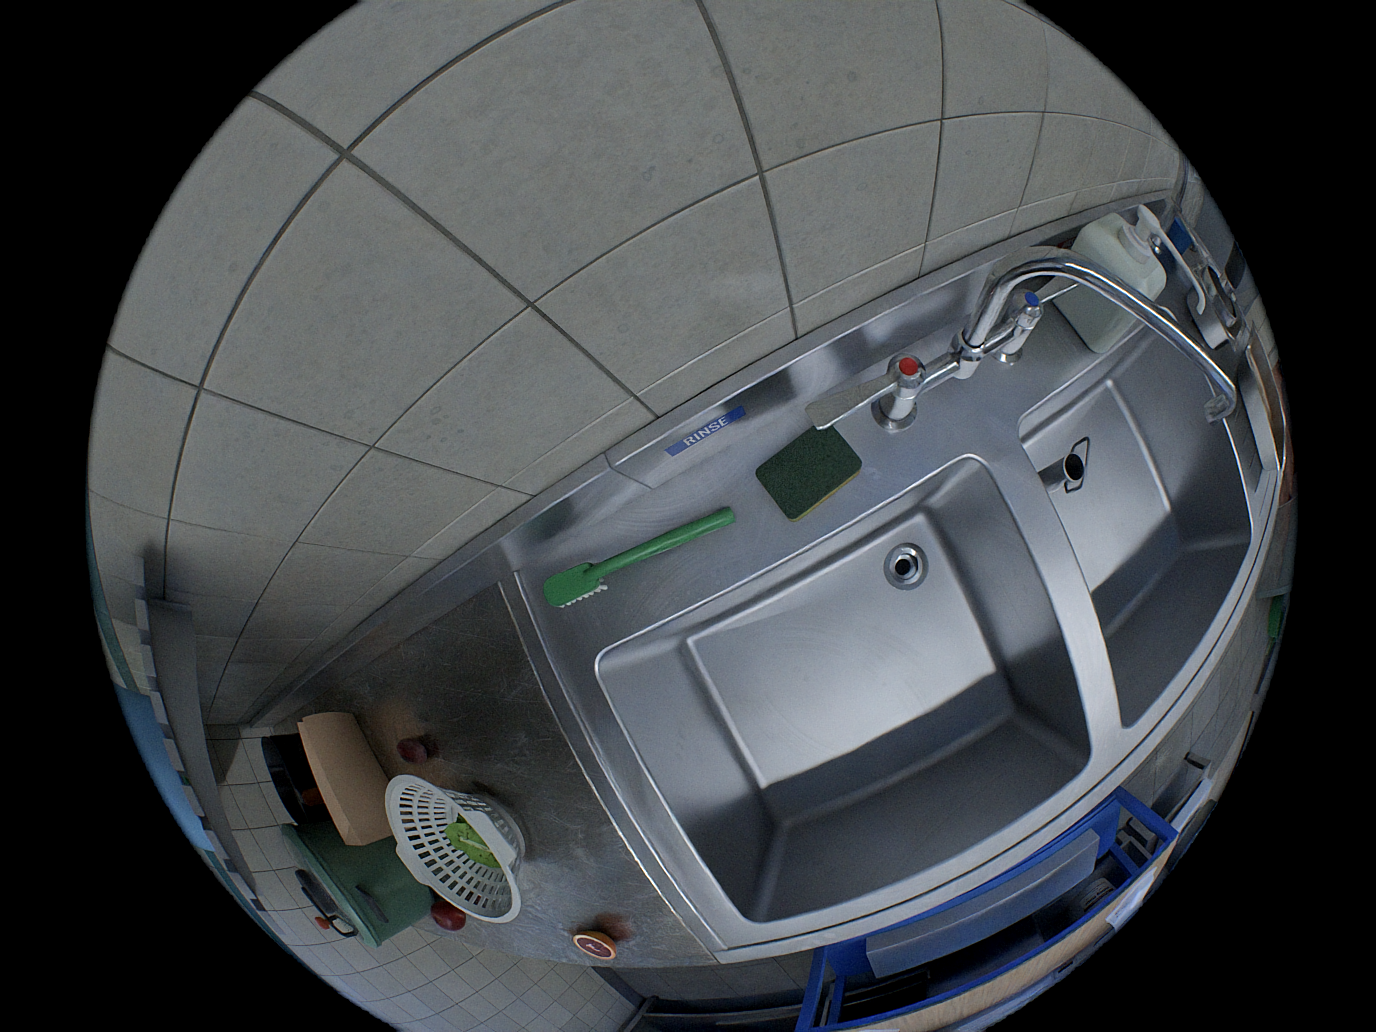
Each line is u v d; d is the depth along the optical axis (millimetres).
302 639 454
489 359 249
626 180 177
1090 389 613
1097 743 311
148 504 110
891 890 357
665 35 101
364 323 170
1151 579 519
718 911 411
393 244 143
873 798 617
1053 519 386
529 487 426
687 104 143
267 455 190
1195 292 248
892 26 97
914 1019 289
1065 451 631
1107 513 584
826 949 853
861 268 325
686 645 779
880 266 331
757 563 478
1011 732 535
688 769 552
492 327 227
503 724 528
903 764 638
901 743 648
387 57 54
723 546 491
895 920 334
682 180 189
